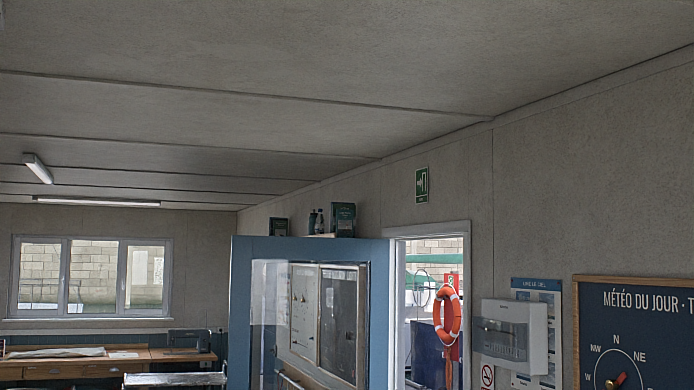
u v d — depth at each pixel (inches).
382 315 139.32
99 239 307.52
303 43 70.56
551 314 88.14
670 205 70.13
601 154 80.80
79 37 69.56
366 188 157.76
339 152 142.06
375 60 76.17
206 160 156.95
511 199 99.05
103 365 270.81
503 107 98.18
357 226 162.36
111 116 109.00
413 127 114.11
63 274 300.30
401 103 96.83
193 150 142.54
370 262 140.10
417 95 91.98
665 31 64.75
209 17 63.29
